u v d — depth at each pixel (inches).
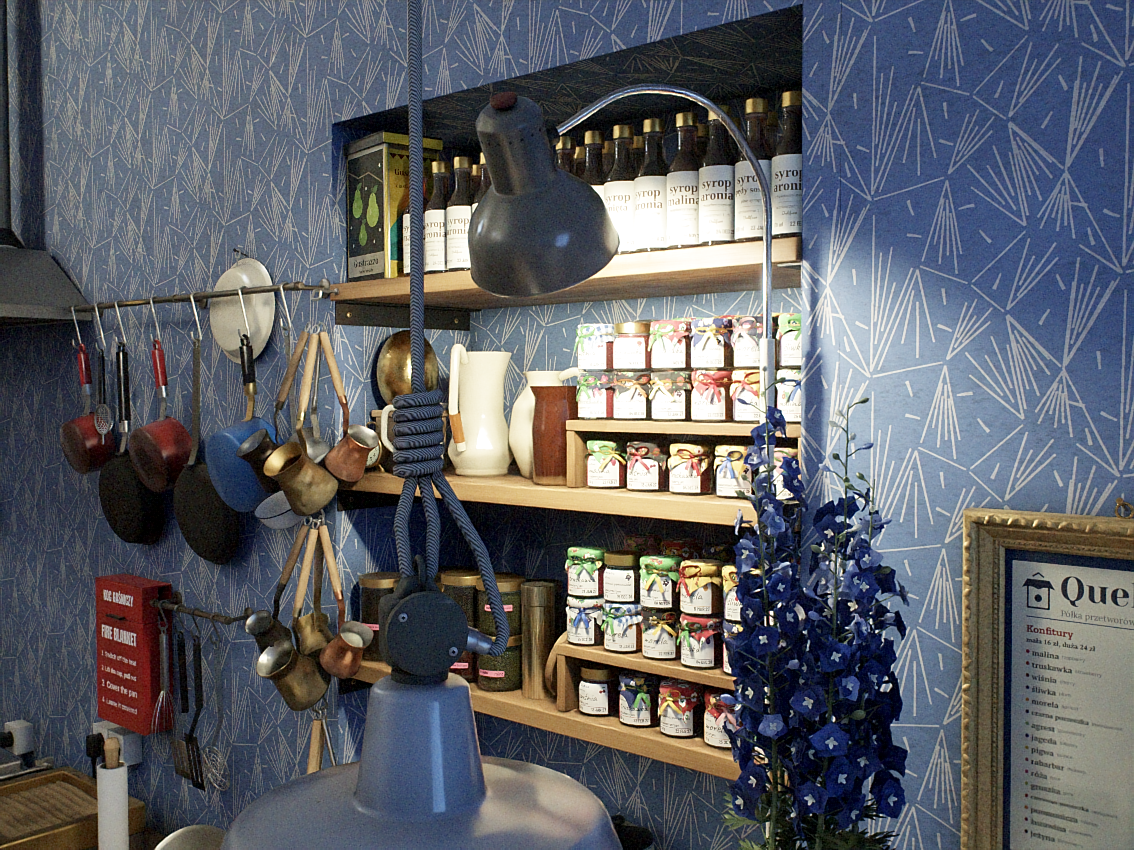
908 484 49.51
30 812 86.97
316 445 74.25
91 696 101.17
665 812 74.72
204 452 87.50
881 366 50.18
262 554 82.66
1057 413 45.25
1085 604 44.38
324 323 76.94
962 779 46.91
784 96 53.69
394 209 72.69
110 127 95.84
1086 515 44.42
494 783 30.32
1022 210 45.93
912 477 49.38
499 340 83.65
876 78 49.94
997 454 46.89
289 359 76.05
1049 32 45.03
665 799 74.69
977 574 46.57
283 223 79.74
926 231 48.63
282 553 80.99
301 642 75.42
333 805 28.79
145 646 89.78
